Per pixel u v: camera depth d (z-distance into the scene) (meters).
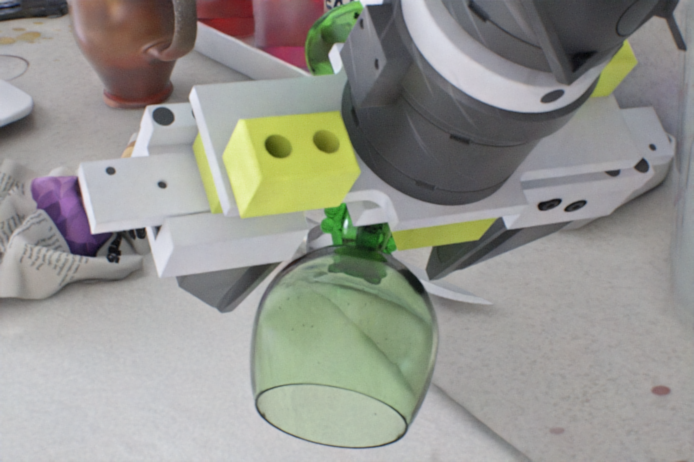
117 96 0.834
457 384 0.582
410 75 0.331
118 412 0.568
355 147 0.368
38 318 0.632
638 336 0.610
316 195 0.347
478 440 0.547
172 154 0.372
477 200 0.374
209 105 0.360
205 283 0.400
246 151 0.336
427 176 0.358
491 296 0.642
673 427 0.552
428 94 0.330
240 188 0.343
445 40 0.317
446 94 0.326
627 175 0.414
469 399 0.572
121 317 0.632
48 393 0.581
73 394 0.580
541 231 0.448
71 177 0.654
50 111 0.838
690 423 0.554
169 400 0.575
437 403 0.569
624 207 0.715
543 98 0.324
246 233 0.369
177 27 0.766
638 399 0.569
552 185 0.401
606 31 0.302
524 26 0.301
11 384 0.587
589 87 0.340
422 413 0.563
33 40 0.944
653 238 0.686
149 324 0.626
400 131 0.349
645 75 0.770
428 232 0.376
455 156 0.348
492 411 0.565
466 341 0.610
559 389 0.577
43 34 0.953
